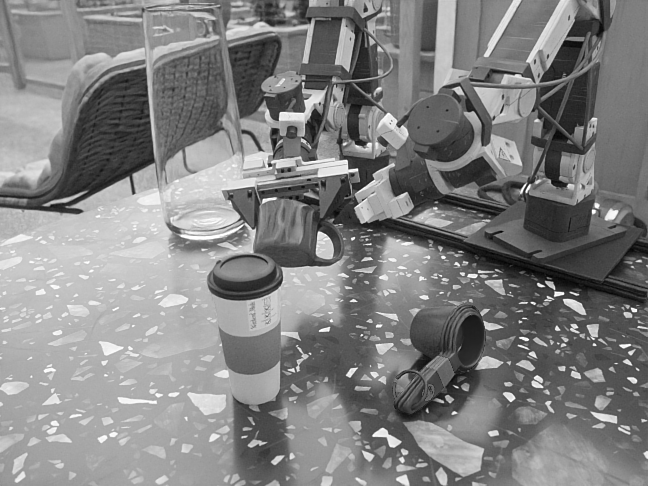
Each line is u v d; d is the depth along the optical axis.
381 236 1.095
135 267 1.010
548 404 0.680
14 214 3.153
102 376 0.747
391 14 3.779
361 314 0.860
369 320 0.845
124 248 1.078
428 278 0.949
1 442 0.648
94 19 7.064
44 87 6.357
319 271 0.980
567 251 0.949
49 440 0.649
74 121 1.928
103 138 2.078
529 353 0.766
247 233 1.122
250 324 0.635
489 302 0.880
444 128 0.625
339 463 0.609
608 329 0.810
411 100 3.364
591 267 0.914
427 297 0.897
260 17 5.787
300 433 0.649
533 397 0.691
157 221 1.185
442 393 0.701
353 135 1.168
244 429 0.657
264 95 0.881
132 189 2.830
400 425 0.656
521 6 0.753
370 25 1.066
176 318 0.863
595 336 0.796
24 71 6.220
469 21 2.999
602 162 2.839
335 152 3.993
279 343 0.679
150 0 9.811
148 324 0.851
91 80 1.879
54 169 2.041
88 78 1.875
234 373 0.677
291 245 0.781
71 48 5.367
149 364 0.767
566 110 0.883
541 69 0.727
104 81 1.888
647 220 2.791
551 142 0.907
